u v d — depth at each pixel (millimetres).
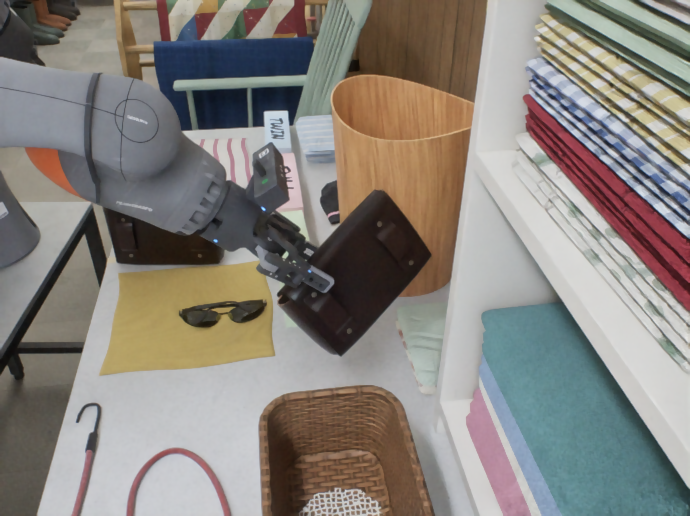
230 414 875
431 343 945
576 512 517
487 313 690
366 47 2599
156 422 863
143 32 4964
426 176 937
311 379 931
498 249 682
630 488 505
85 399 895
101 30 4999
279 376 935
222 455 819
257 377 933
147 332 1011
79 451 823
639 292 405
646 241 393
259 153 761
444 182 954
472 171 621
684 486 506
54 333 2097
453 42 1477
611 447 537
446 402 813
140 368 945
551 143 509
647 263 389
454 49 1473
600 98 427
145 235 1114
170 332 1011
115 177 618
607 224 438
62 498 766
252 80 2206
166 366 949
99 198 630
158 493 773
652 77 379
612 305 418
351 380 930
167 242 1123
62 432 848
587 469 520
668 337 373
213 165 699
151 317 1041
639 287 398
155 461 806
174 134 636
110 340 994
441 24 1558
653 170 376
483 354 727
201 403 891
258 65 2283
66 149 579
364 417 795
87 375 934
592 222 445
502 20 538
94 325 1024
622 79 399
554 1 470
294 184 1302
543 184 523
